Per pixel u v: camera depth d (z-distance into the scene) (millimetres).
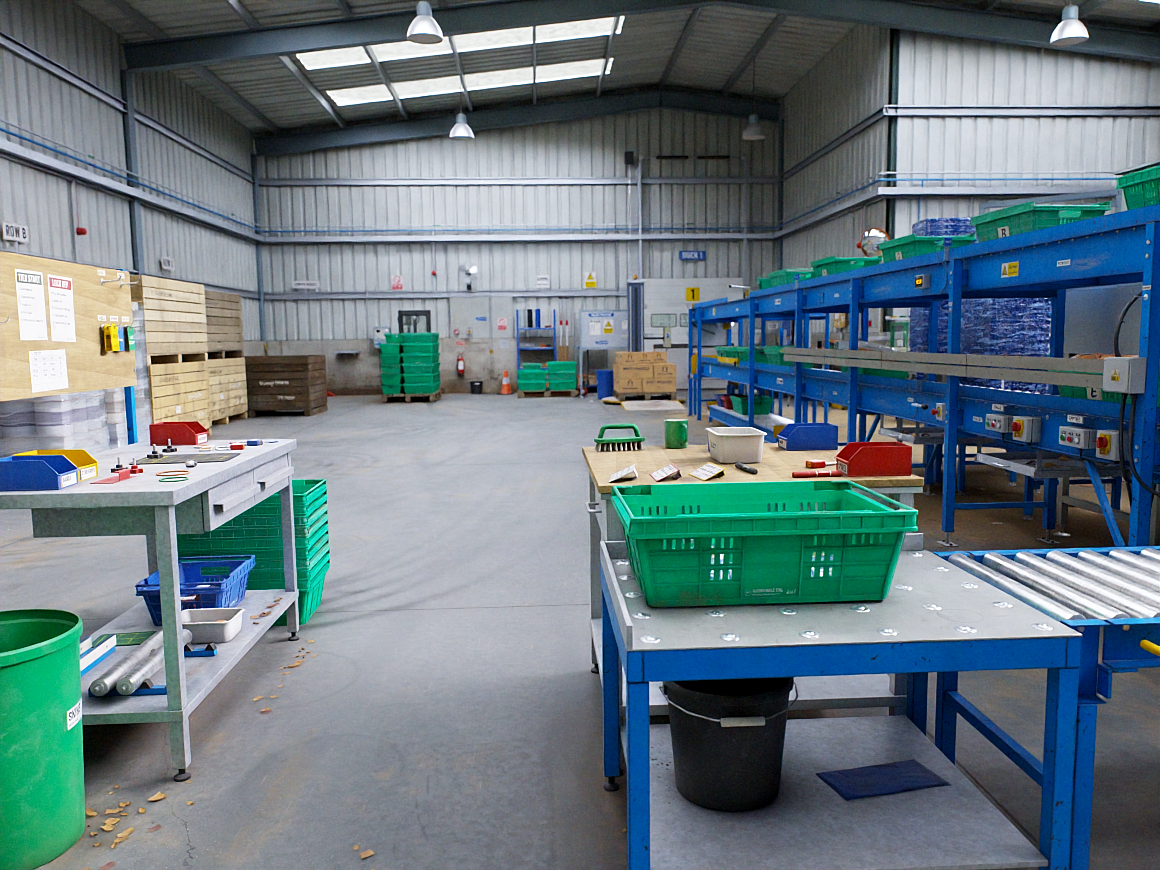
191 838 2137
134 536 5494
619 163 19389
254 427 12411
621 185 19442
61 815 2063
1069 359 3698
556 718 2783
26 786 1985
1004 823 1858
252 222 18297
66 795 2076
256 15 12764
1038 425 4150
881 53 13820
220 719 2809
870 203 14327
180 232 14895
